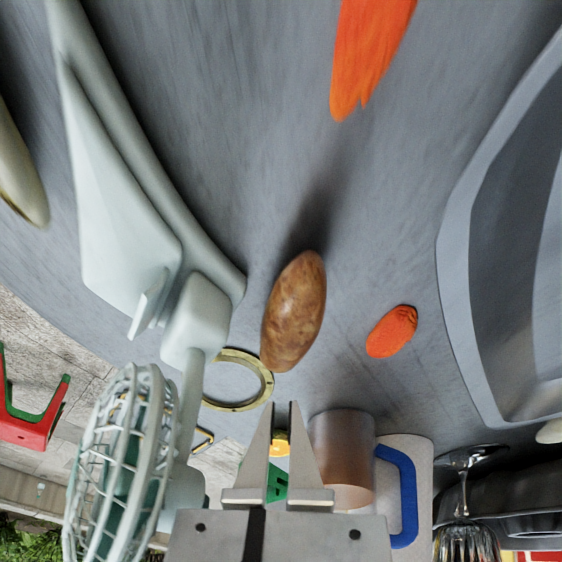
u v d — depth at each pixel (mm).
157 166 257
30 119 274
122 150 250
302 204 264
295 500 184
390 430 484
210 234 278
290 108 244
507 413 411
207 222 274
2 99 262
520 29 244
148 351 399
